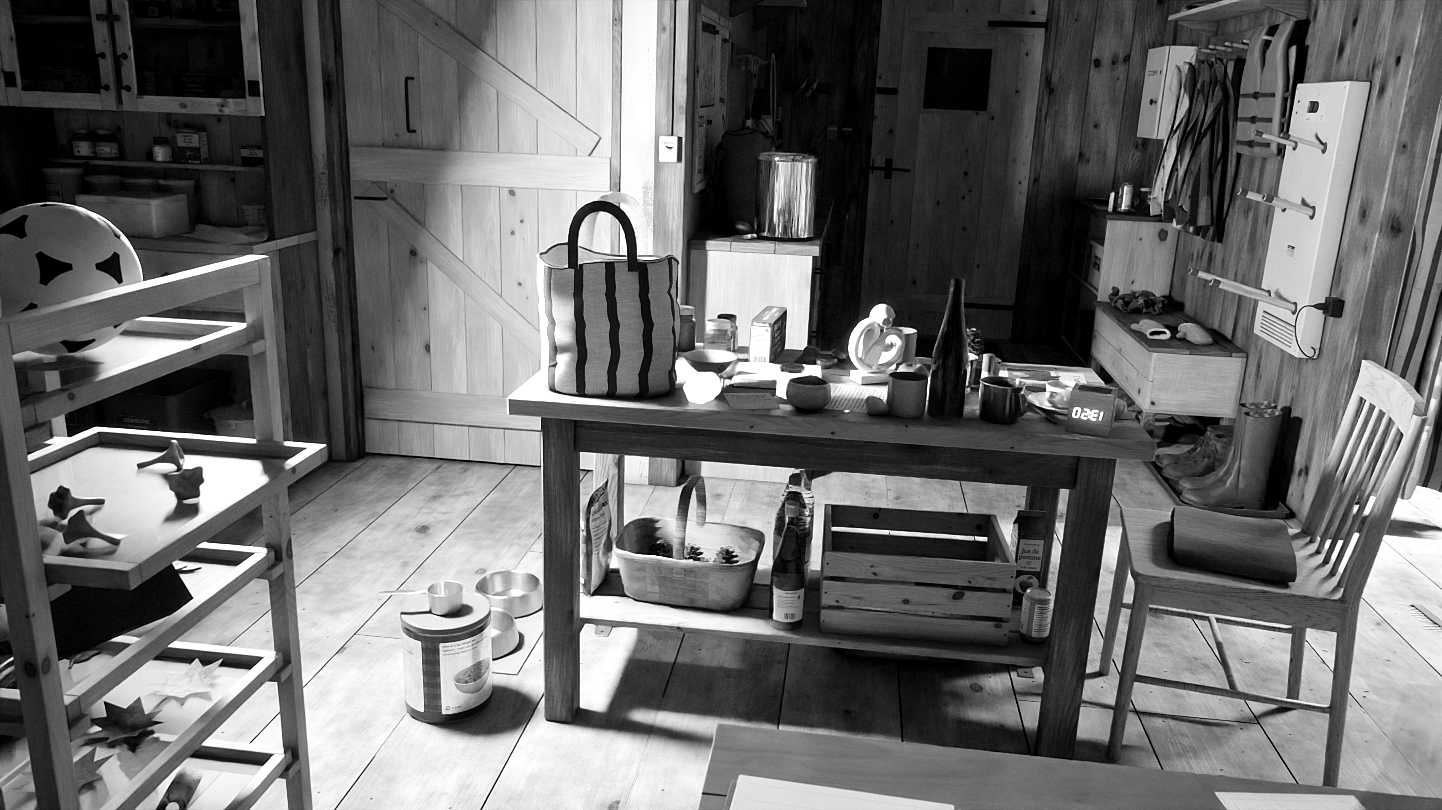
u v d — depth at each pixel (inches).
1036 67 244.10
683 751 93.17
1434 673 111.14
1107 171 248.14
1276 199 147.09
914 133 251.42
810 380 88.45
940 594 93.80
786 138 255.54
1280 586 87.68
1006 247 255.67
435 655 93.86
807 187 151.47
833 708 100.63
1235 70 190.58
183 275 55.50
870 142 252.50
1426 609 125.12
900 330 104.47
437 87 148.24
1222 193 188.66
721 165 163.87
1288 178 156.38
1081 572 86.57
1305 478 150.58
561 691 95.89
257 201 152.13
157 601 58.42
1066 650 88.55
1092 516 85.20
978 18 242.19
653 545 103.99
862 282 262.36
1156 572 89.49
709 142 163.83
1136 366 186.26
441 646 93.65
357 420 161.64
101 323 49.00
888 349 95.77
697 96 147.76
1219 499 154.26
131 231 139.02
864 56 248.30
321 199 151.39
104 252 54.10
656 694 101.90
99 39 136.78
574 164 147.84
